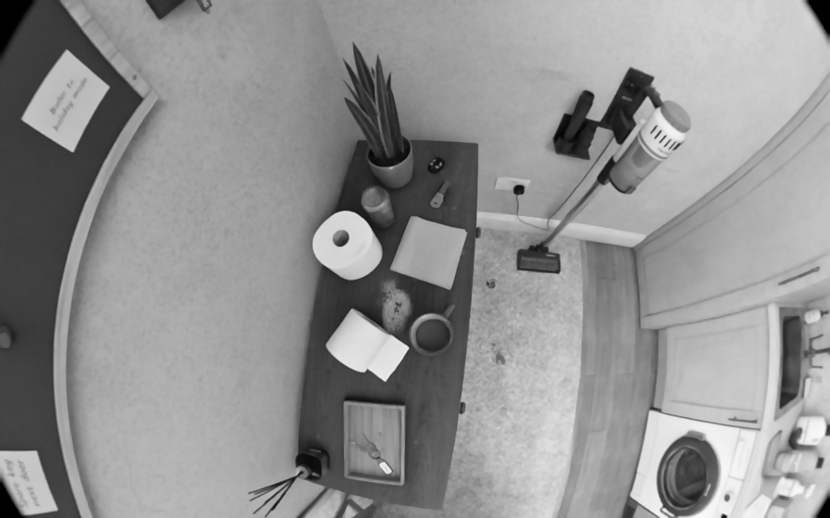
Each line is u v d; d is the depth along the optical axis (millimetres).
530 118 715
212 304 325
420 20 459
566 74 525
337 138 682
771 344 344
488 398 1237
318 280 682
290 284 549
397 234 667
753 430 309
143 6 80
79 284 113
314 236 580
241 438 360
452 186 695
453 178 702
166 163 214
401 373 568
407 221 676
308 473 435
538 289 1377
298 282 582
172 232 243
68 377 83
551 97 616
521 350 1292
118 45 82
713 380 640
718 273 667
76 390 89
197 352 289
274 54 346
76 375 94
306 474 431
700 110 415
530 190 1096
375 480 473
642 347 1197
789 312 325
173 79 180
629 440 1038
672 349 989
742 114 313
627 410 1101
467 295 607
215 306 331
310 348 601
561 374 1228
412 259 638
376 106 451
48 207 65
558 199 1117
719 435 485
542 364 1257
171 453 200
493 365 1285
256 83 332
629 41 356
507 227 1444
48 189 61
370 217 614
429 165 710
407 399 550
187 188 257
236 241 371
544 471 1070
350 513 1076
